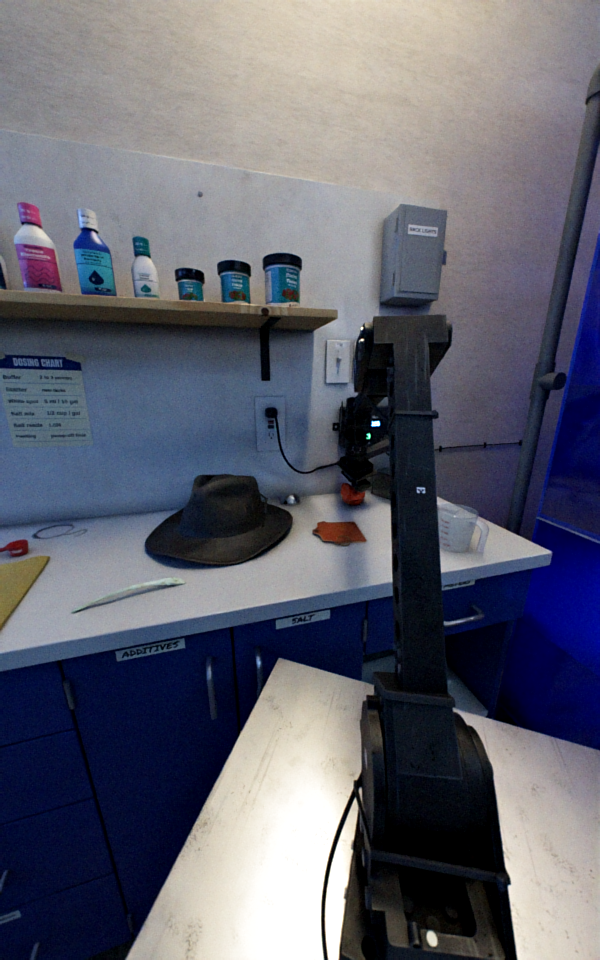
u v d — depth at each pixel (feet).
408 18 2.508
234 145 2.432
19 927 1.923
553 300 2.438
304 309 2.293
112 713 1.701
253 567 2.029
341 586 1.832
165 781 1.921
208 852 0.998
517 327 3.515
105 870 1.983
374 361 1.091
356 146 2.647
